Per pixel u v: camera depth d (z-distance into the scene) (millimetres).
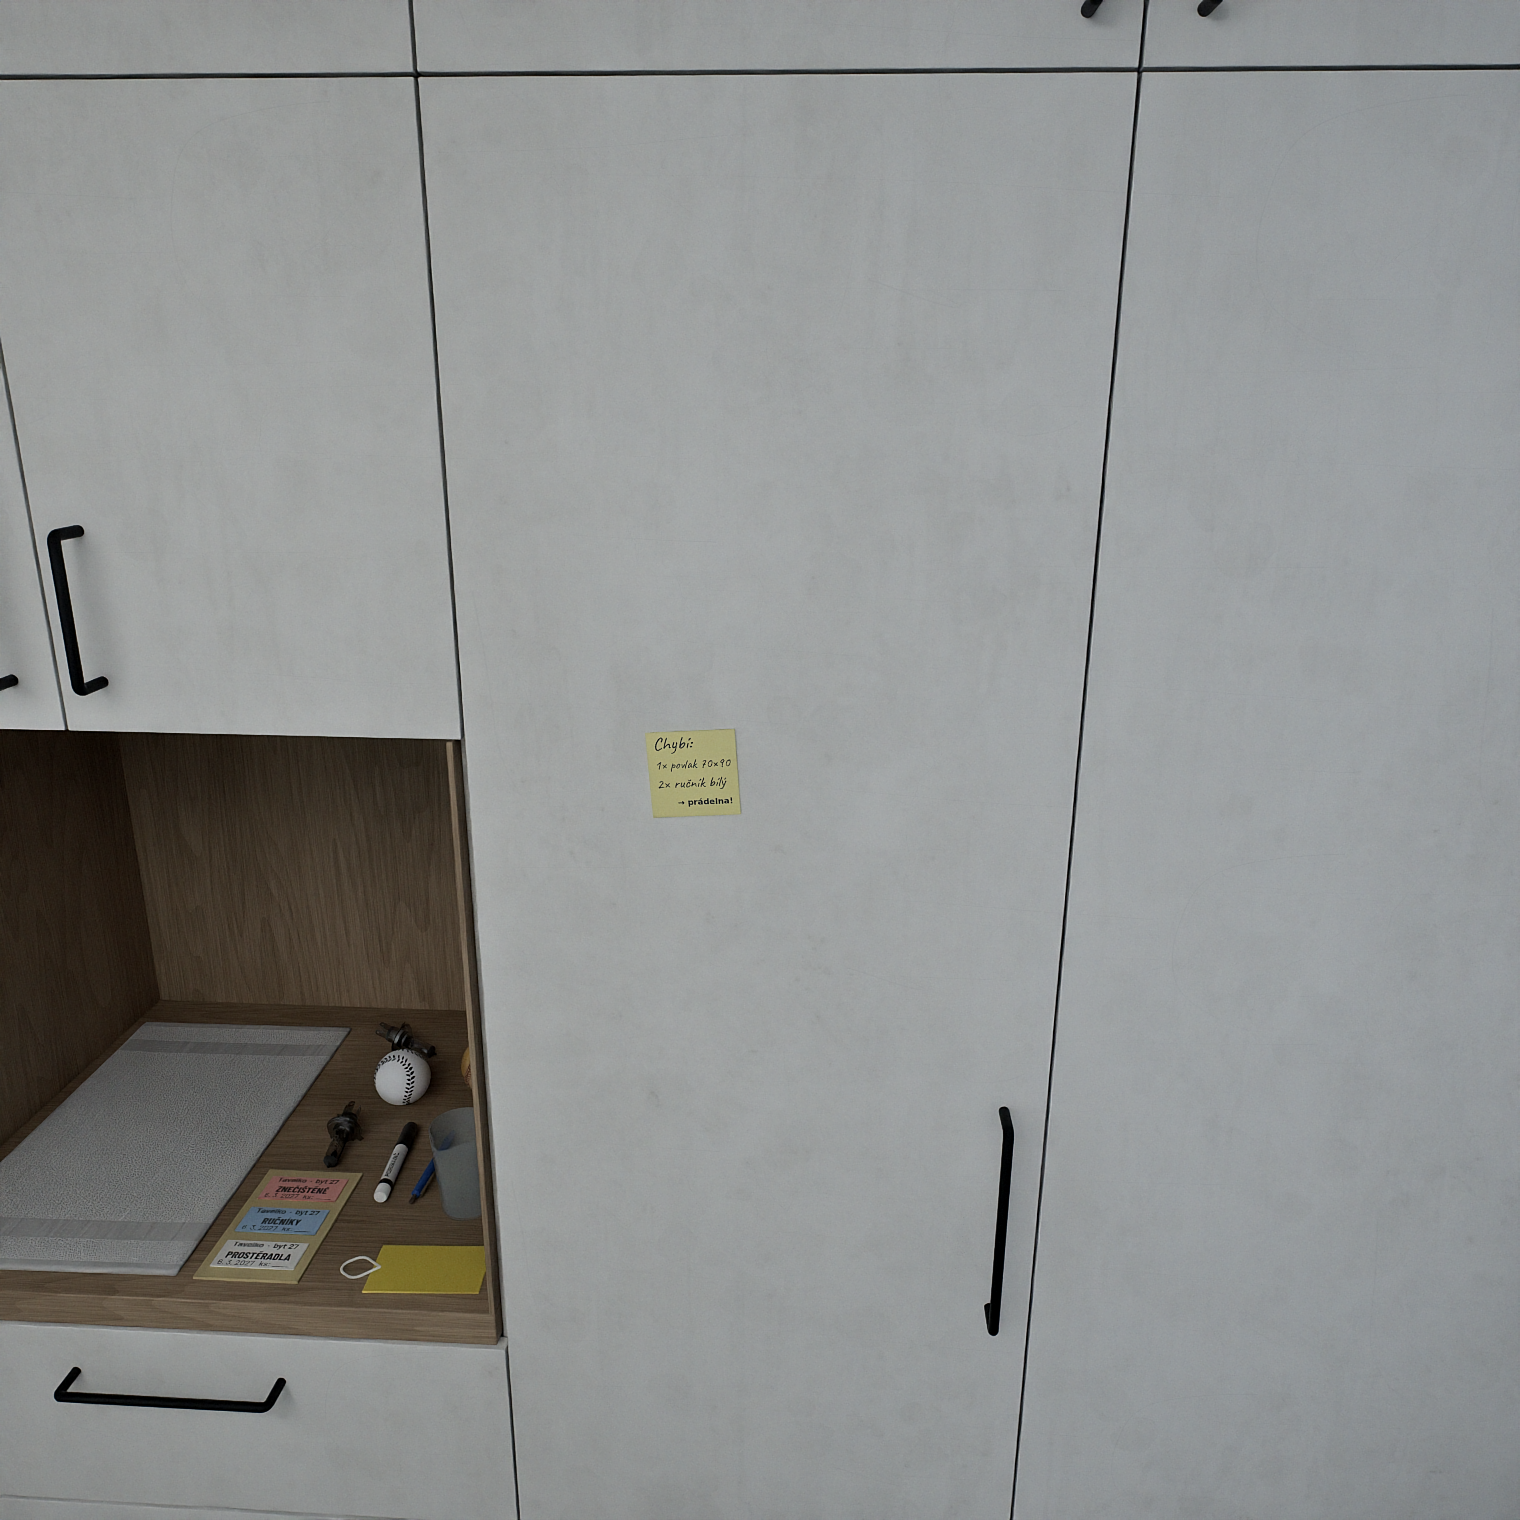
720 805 1036
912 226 892
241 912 1772
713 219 899
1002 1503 1250
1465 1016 1056
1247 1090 1090
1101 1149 1117
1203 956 1053
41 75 899
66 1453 1305
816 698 1004
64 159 913
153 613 1016
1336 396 910
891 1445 1235
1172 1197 1128
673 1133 1139
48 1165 1436
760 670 1000
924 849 1039
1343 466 925
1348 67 851
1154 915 1044
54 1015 1573
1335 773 997
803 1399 1224
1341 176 866
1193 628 969
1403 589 950
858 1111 1120
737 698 1008
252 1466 1295
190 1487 1310
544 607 995
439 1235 1329
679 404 940
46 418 972
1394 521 935
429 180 902
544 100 882
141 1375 1266
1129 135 866
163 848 1748
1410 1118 1089
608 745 1027
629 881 1064
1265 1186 1119
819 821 1037
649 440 950
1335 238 878
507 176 898
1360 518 936
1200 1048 1080
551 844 1058
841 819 1035
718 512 963
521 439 955
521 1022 1113
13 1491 1327
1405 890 1024
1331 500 933
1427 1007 1055
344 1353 1242
